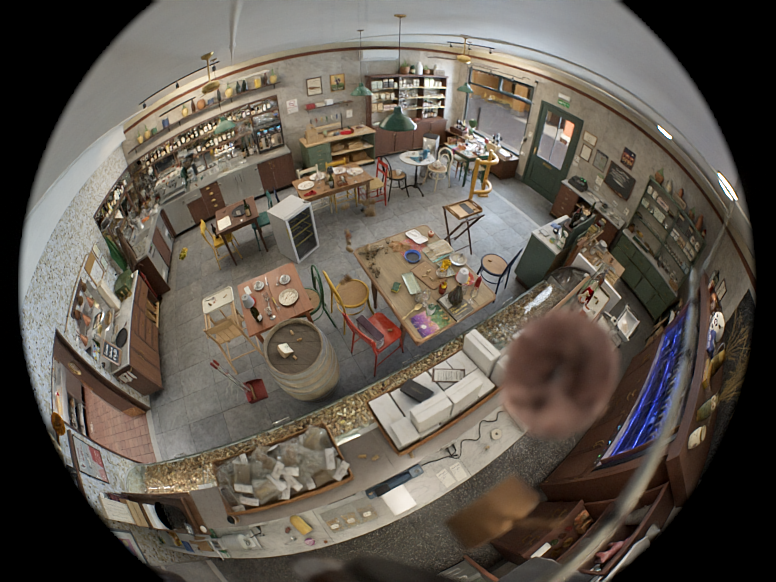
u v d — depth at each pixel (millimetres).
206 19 348
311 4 708
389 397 1594
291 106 4541
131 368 1904
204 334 3159
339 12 1056
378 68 4712
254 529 1124
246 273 3875
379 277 2838
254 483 1138
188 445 2140
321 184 4058
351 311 3478
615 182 3524
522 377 327
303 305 2604
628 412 1584
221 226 3451
